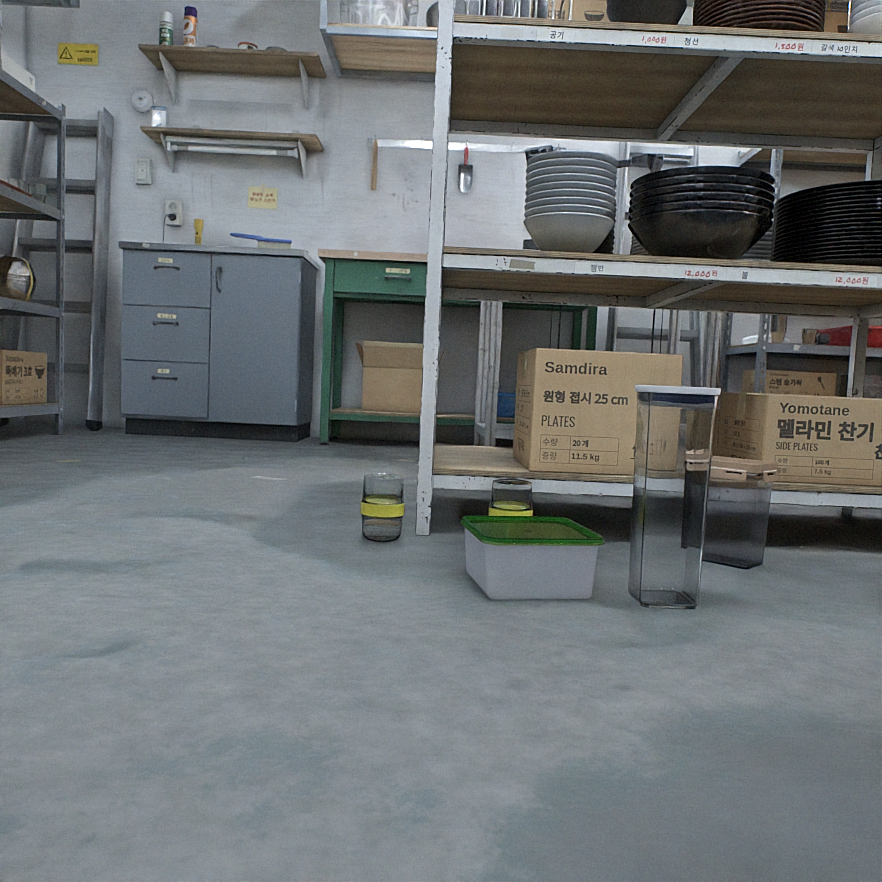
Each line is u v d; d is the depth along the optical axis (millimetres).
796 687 838
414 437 3997
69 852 497
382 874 489
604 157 1533
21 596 1035
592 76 1720
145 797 564
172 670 805
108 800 558
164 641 889
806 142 2044
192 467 2493
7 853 493
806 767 657
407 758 641
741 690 822
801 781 633
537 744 676
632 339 3959
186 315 3517
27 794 561
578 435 1560
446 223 3914
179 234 3918
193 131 3665
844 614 1133
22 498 1780
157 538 1427
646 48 1499
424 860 505
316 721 701
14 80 2951
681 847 533
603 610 1096
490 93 1849
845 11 3469
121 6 3833
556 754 660
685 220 1556
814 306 2077
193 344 3527
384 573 1247
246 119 3875
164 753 630
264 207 3907
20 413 3101
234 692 757
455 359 3966
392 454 3235
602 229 1565
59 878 471
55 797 559
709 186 1529
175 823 534
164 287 3508
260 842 517
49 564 1206
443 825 546
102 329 3767
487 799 583
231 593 1094
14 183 3798
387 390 3601
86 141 3883
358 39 3484
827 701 803
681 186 1547
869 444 1572
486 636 959
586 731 707
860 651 968
